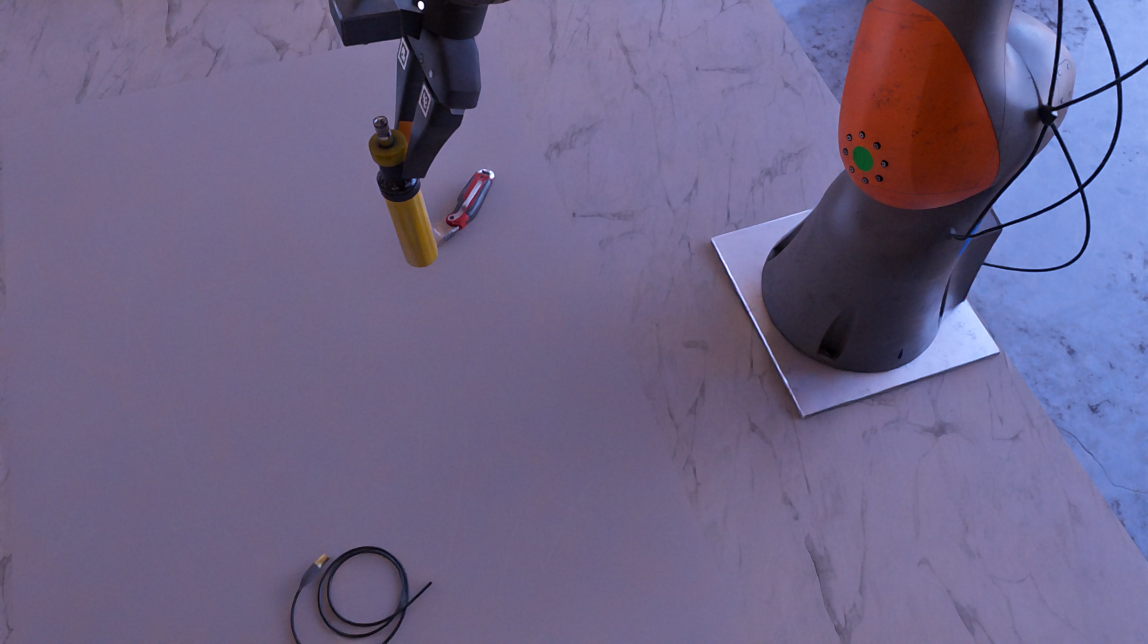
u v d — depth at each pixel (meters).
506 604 0.957
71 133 1.280
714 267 1.190
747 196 1.254
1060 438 1.075
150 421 1.056
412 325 1.132
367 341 1.118
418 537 0.992
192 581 0.962
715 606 0.962
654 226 1.223
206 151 1.270
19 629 0.933
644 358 1.117
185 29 1.396
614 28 1.423
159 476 1.021
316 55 1.374
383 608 0.952
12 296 1.139
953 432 1.075
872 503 1.027
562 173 1.267
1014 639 0.953
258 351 1.107
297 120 1.305
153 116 1.301
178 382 1.083
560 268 1.182
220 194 1.231
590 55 1.391
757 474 1.041
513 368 1.104
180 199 1.225
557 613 0.954
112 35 1.385
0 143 1.268
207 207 1.219
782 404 1.088
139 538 0.984
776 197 1.254
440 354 1.111
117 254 1.176
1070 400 1.907
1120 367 1.952
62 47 1.369
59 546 0.978
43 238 1.186
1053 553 1.002
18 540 0.980
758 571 0.983
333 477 1.025
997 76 0.748
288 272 1.168
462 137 1.296
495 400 1.081
